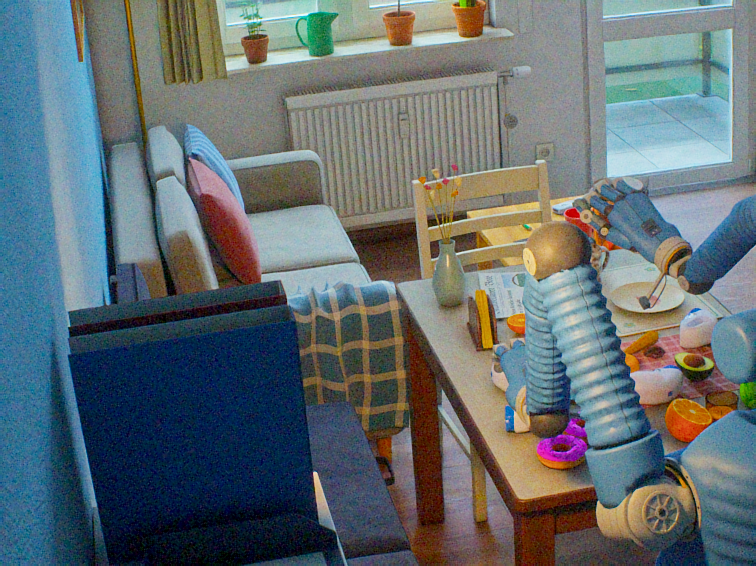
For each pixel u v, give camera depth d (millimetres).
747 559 2147
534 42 5894
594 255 3603
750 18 6151
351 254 4873
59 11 3241
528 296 2349
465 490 4155
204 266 4109
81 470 1890
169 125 5723
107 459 1749
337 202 5860
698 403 3022
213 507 1805
